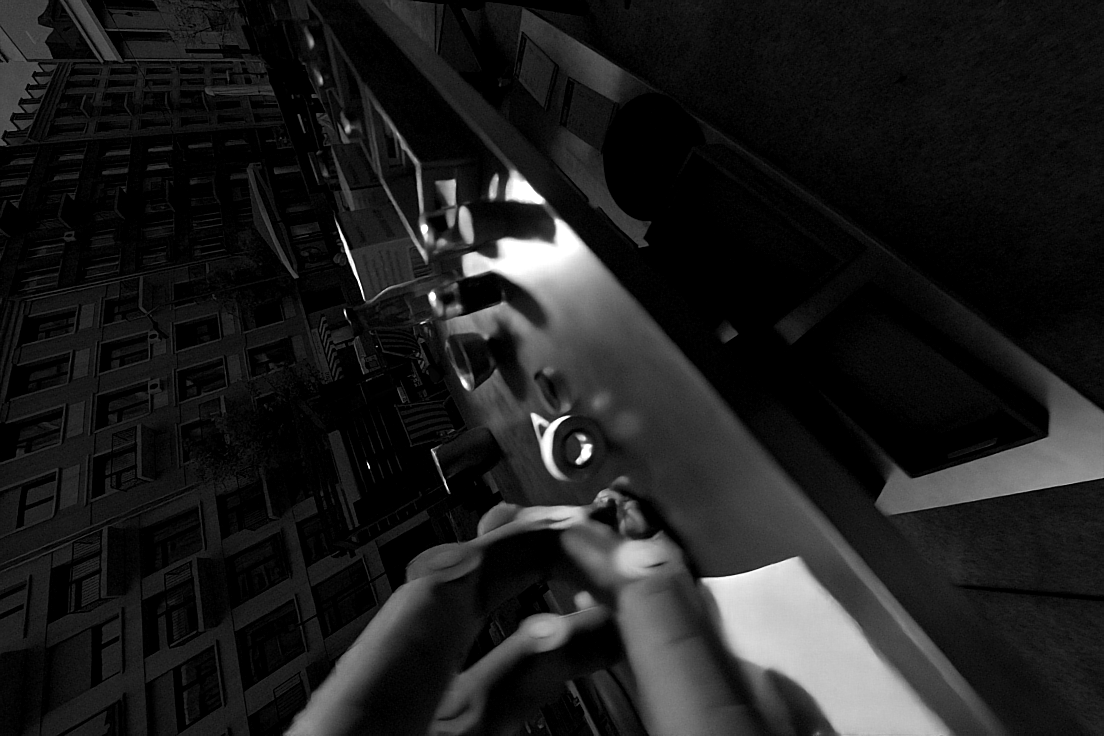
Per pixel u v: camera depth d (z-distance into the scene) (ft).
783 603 0.620
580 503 1.316
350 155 1.942
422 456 21.965
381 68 1.355
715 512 0.703
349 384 19.009
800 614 0.594
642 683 0.230
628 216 3.378
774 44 2.593
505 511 0.450
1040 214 1.814
